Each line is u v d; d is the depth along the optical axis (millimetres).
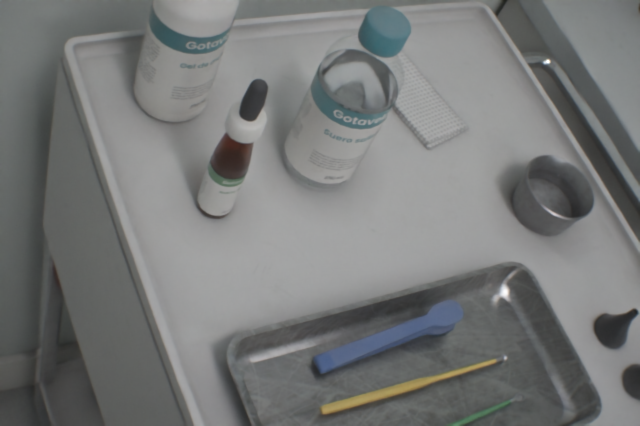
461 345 602
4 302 1088
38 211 941
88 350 748
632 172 753
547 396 600
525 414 586
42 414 1203
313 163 615
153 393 573
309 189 639
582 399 593
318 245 614
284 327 542
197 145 631
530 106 766
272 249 601
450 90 745
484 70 774
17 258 1008
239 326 560
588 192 682
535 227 676
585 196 685
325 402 547
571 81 796
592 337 643
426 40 772
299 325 549
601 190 719
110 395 702
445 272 635
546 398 599
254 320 566
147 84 608
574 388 599
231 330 557
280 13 809
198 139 634
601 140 768
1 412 1281
